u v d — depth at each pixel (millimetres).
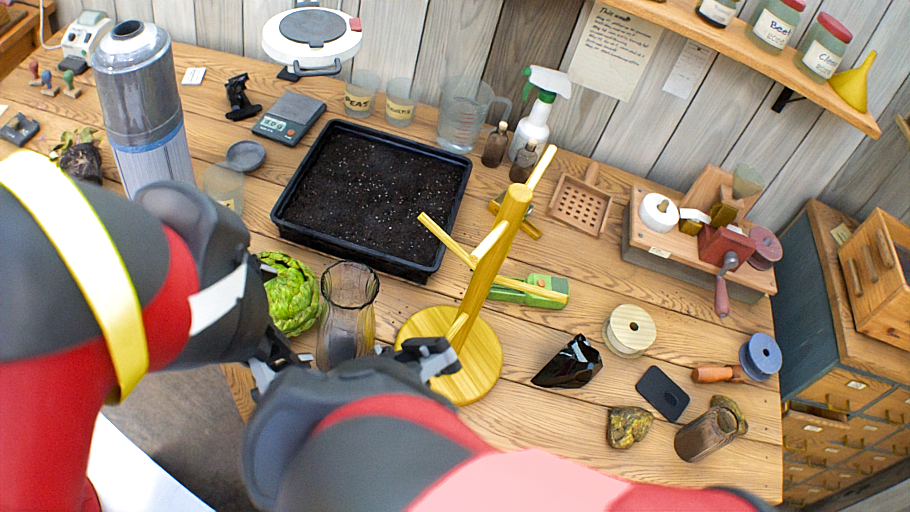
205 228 261
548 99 968
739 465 756
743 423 785
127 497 693
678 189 1174
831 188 1030
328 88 1133
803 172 1028
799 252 1042
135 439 1284
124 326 187
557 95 1081
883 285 751
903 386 814
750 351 863
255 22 1105
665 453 755
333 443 163
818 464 1155
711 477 737
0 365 139
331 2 1033
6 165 157
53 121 931
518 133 1041
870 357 774
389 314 825
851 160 958
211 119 1012
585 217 1023
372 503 124
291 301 712
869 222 834
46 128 915
